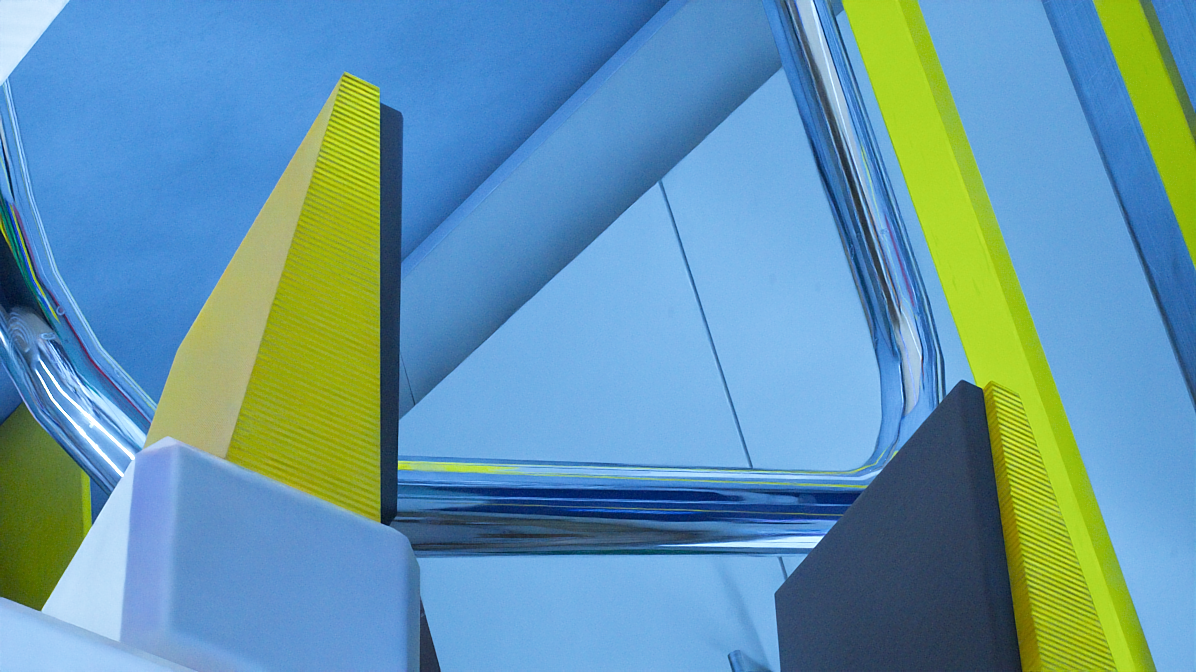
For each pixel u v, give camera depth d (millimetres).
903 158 1429
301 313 139
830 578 177
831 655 174
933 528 168
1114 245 2074
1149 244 2006
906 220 2217
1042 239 2121
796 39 1032
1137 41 1832
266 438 133
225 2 2236
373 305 142
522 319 2526
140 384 2756
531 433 2511
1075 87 2061
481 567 2550
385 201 149
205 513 123
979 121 2169
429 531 777
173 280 2600
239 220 2549
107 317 2613
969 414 168
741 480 880
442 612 2585
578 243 2570
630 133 2528
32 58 2201
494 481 797
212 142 2414
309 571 124
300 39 2326
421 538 776
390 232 148
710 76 2461
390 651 125
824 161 1020
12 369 709
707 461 2358
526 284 2617
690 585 2365
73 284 2535
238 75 2337
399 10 2345
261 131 2429
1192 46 1986
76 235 2462
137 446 710
